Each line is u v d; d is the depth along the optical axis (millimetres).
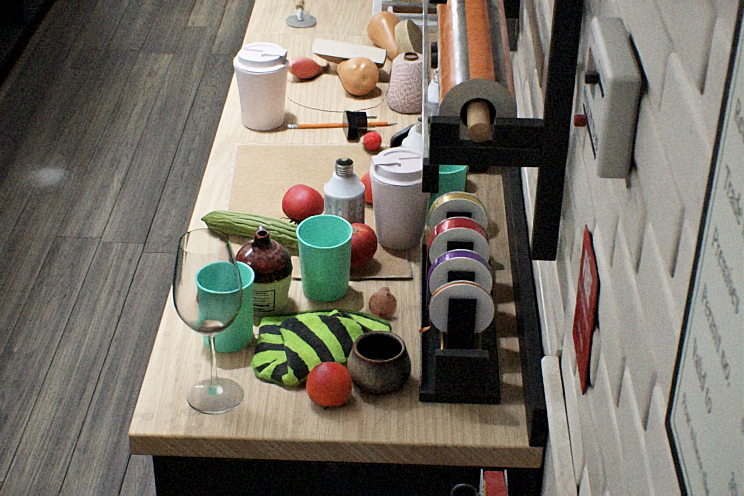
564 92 1334
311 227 1754
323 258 1705
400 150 1853
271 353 1639
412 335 1695
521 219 1831
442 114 1413
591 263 1184
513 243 1800
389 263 1838
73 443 2874
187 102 4313
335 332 1638
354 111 2162
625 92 969
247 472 1550
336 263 1716
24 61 4570
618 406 1041
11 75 4472
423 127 1472
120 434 2901
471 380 1557
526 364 1567
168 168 3932
